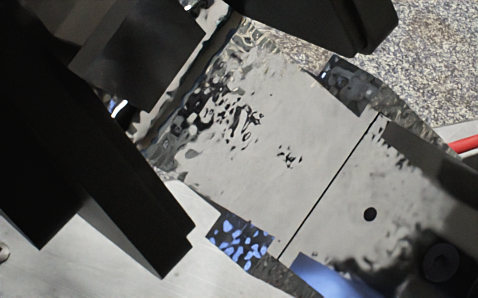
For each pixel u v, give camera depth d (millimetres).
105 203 98
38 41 89
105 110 96
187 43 105
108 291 366
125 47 89
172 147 136
